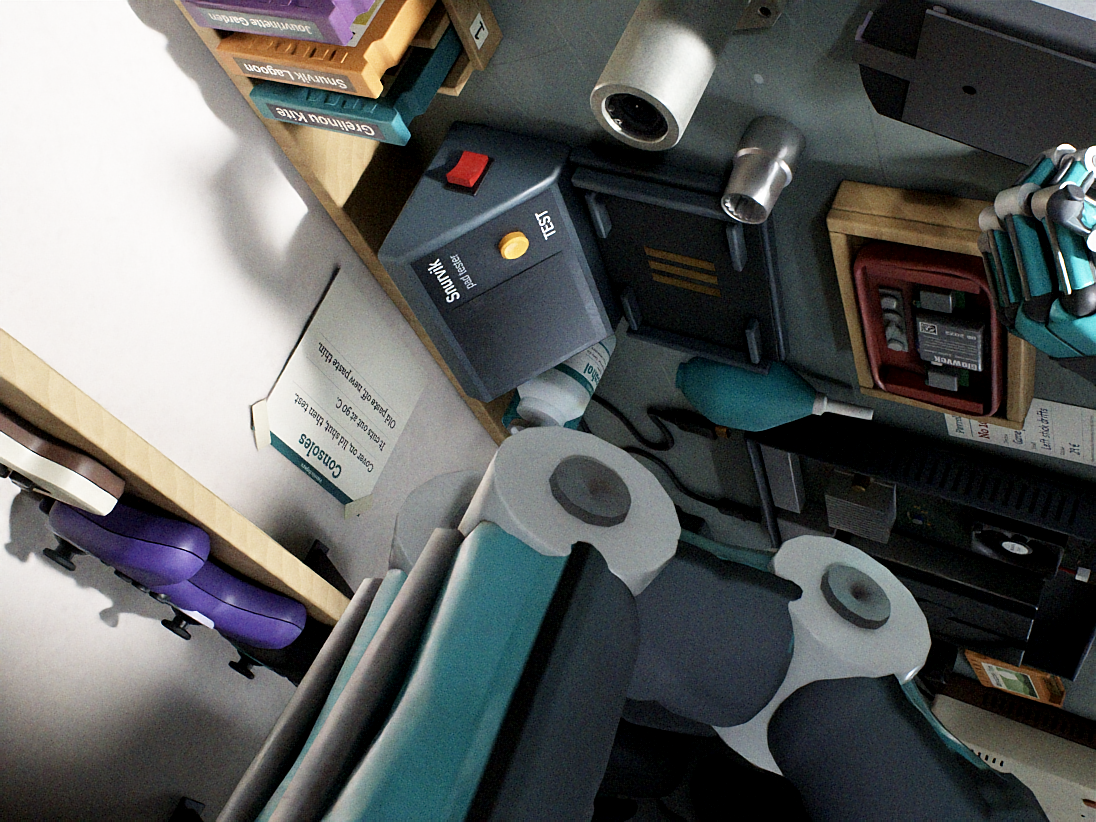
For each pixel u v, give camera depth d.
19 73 0.530
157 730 0.730
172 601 0.603
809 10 0.497
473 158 0.659
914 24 0.399
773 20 0.499
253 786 0.053
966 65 0.404
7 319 0.558
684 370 0.785
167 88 0.606
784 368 0.767
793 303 0.714
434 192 0.661
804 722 0.052
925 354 0.634
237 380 0.710
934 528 0.894
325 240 0.748
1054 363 0.651
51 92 0.547
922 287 0.589
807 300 0.704
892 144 0.549
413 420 0.895
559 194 0.657
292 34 0.526
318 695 0.058
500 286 0.696
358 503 0.851
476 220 0.646
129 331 0.626
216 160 0.648
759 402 0.758
